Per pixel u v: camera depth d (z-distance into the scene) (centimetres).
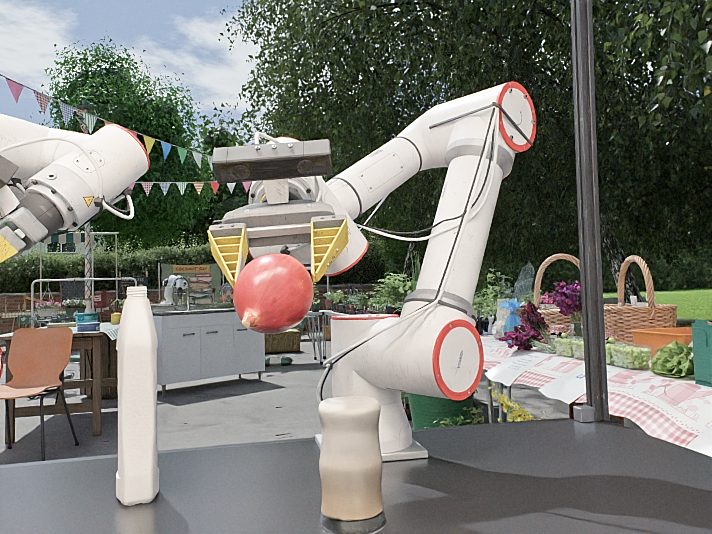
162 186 1043.9
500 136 96.5
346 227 61.8
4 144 74.0
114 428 446.5
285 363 778.9
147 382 78.3
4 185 65.8
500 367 255.7
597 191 117.9
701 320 167.0
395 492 78.5
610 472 84.9
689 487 78.5
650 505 72.4
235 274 54.4
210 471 90.1
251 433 416.1
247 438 402.4
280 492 79.8
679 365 183.4
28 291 1378.5
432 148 106.4
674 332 235.5
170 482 85.6
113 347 573.2
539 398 515.3
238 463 93.7
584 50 118.6
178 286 792.2
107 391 568.3
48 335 402.6
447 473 85.8
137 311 79.6
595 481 81.2
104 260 1406.3
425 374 83.2
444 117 103.5
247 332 641.9
